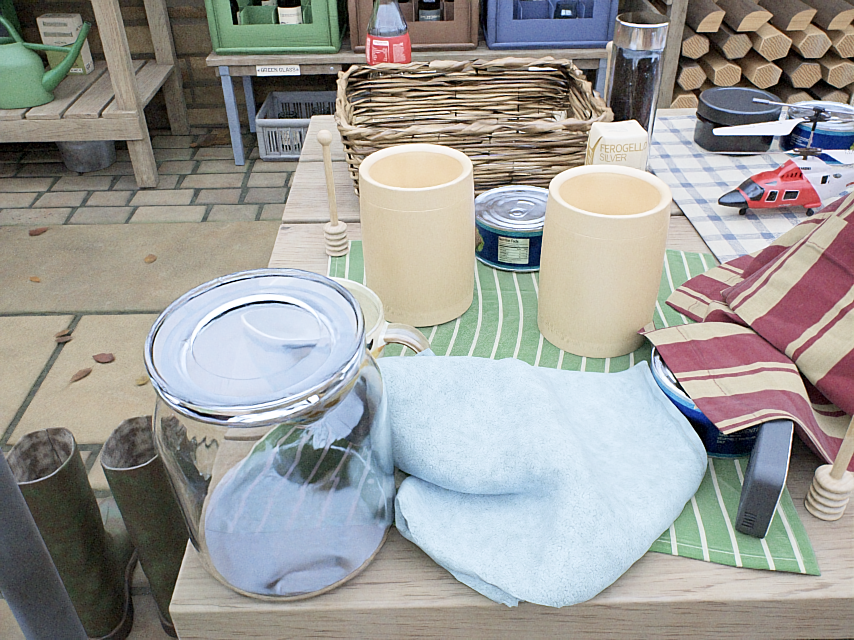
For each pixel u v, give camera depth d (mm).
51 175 2625
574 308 541
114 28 2231
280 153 2651
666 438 472
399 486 463
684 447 463
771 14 2241
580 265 521
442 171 593
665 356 495
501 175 732
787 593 401
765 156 839
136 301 1978
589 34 2437
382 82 852
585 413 477
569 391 488
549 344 575
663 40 706
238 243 2214
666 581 408
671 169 813
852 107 847
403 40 862
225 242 2219
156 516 1047
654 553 422
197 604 401
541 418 434
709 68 2401
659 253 525
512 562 397
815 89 2457
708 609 404
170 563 1110
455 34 2434
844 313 479
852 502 449
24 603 714
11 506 661
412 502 419
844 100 2410
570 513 395
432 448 433
